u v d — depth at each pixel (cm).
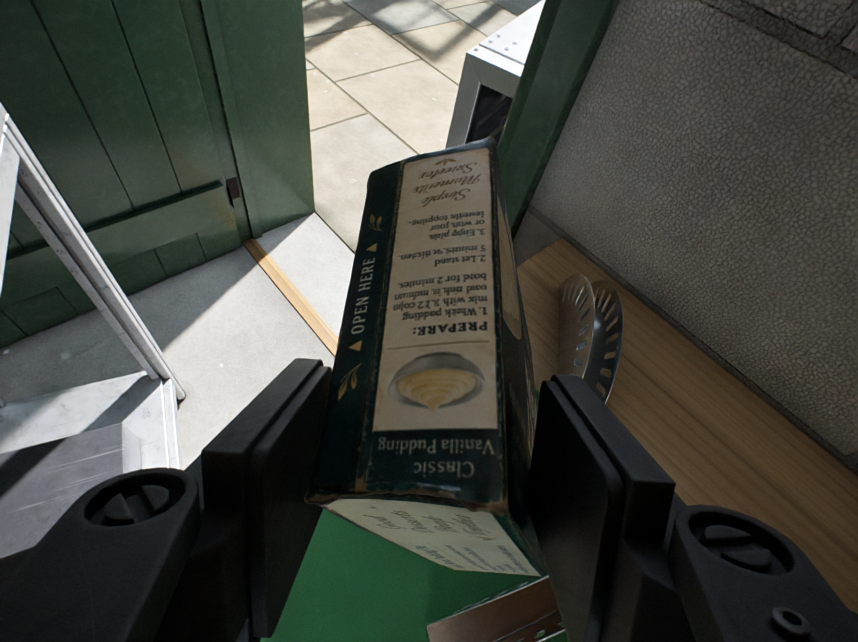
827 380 34.9
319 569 26.5
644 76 34.4
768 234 33.2
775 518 33.2
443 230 9.6
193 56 105.4
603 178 41.0
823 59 26.6
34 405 100.9
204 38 104.3
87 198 109.1
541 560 12.9
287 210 160.3
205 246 143.4
